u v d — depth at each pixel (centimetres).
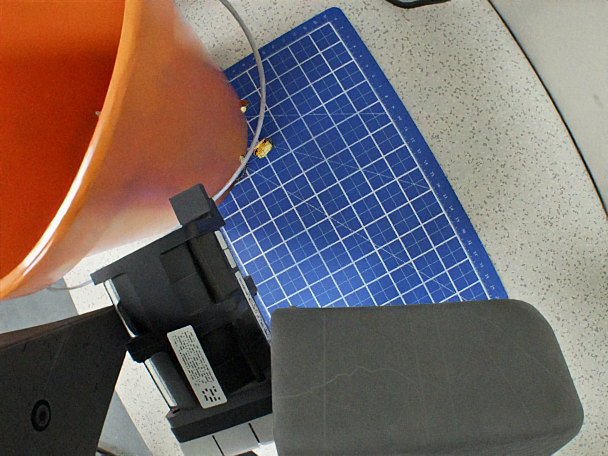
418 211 40.3
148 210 25.7
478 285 39.2
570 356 37.5
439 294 39.9
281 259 42.6
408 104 40.7
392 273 40.7
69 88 38.7
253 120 43.2
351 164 41.4
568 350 37.6
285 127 42.6
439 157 40.2
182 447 12.2
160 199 26.2
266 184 42.9
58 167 39.2
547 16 31.9
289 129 42.5
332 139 41.7
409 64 40.6
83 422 10.2
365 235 41.2
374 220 41.0
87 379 10.7
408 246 40.4
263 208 43.0
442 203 39.8
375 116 41.0
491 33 39.0
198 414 12.1
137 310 12.1
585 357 37.2
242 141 40.1
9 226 29.4
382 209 40.9
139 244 45.9
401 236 40.5
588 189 37.3
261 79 28.9
